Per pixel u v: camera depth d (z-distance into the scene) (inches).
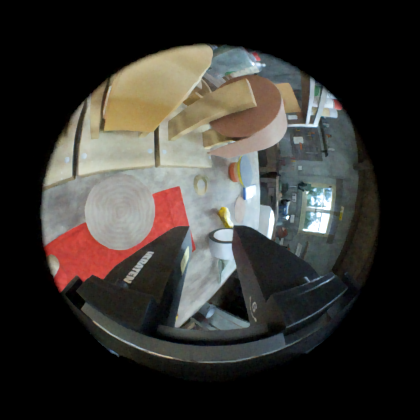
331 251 59.61
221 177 14.08
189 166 9.10
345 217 47.94
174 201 8.89
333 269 56.13
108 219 4.94
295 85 35.20
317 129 44.86
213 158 12.40
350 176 38.12
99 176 4.31
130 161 5.06
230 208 16.75
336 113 25.00
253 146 5.76
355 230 39.79
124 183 5.53
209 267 14.13
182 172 9.32
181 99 1.99
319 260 68.47
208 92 7.73
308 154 58.28
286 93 12.37
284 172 76.71
